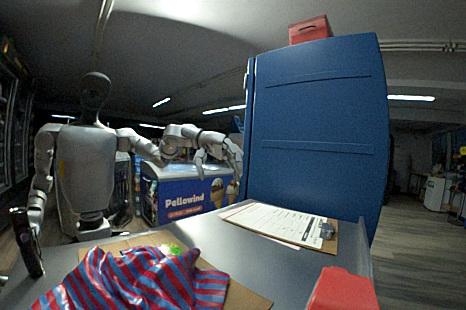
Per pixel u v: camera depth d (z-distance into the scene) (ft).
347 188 1.633
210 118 22.324
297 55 2.018
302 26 2.378
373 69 1.368
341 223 1.412
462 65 2.099
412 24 2.154
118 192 5.102
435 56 2.645
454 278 1.484
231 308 0.509
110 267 0.449
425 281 1.982
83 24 3.195
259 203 2.049
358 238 1.069
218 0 3.371
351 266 0.739
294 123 2.097
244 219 1.511
